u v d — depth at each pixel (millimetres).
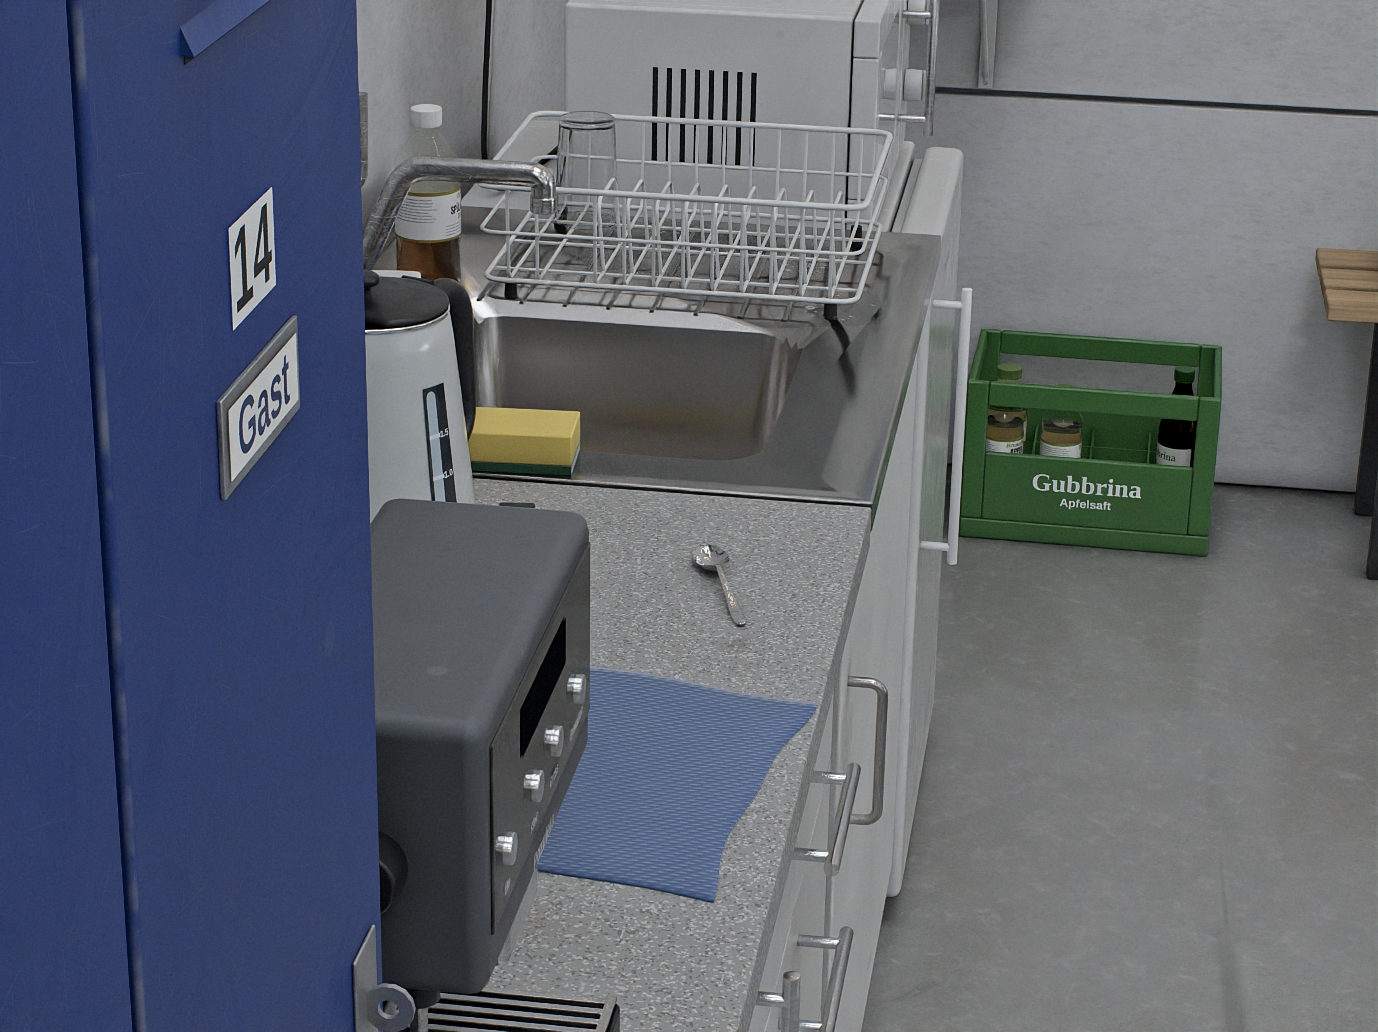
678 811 1990
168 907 944
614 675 2185
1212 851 3811
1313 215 4799
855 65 3261
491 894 1373
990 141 4834
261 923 1055
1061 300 4918
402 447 2291
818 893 2574
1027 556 4702
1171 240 4851
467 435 2459
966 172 4860
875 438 2657
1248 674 4309
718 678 2187
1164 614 4502
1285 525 4842
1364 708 4211
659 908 1872
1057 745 4085
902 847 3582
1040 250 4891
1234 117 4758
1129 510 4704
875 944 3343
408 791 1345
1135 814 3901
